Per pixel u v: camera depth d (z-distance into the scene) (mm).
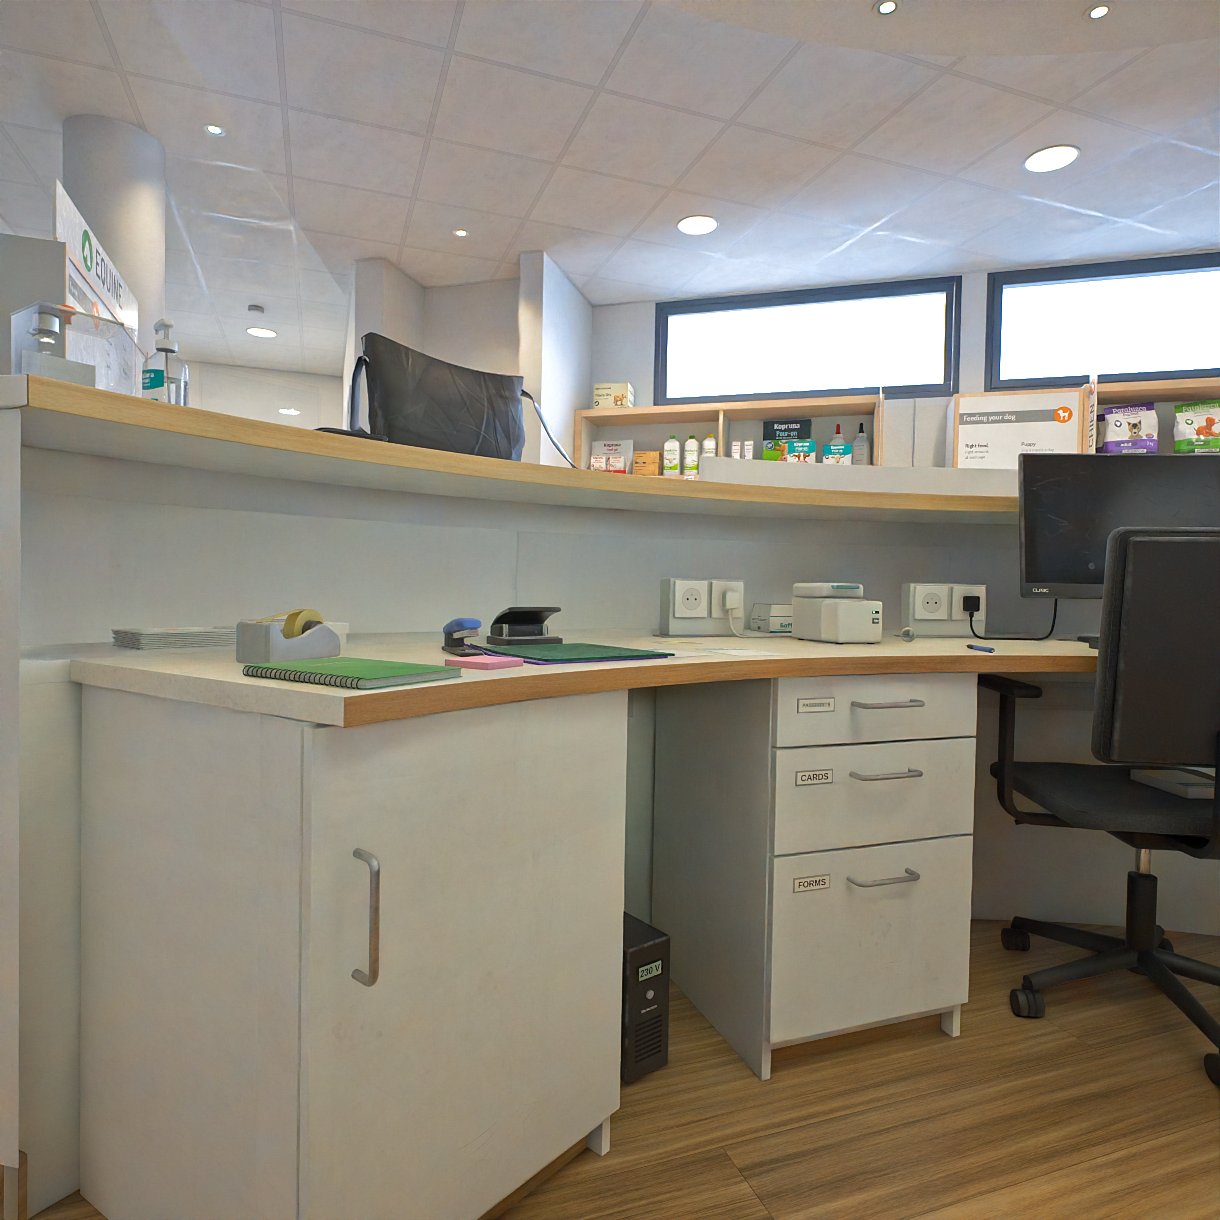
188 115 3369
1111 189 3838
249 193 4038
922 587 1938
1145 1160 1177
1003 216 4132
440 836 895
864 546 2283
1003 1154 1184
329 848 790
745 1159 1163
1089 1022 1555
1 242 2220
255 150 3633
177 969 934
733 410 4965
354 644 1404
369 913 791
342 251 4724
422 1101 887
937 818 1442
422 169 3773
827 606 1661
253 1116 854
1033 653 1491
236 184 3949
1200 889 1973
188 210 4236
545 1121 1040
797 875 1340
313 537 1633
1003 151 3527
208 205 4176
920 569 2297
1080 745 2016
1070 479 1827
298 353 6853
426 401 1548
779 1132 1223
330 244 4629
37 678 1023
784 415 5079
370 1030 832
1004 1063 1414
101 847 1032
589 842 1091
